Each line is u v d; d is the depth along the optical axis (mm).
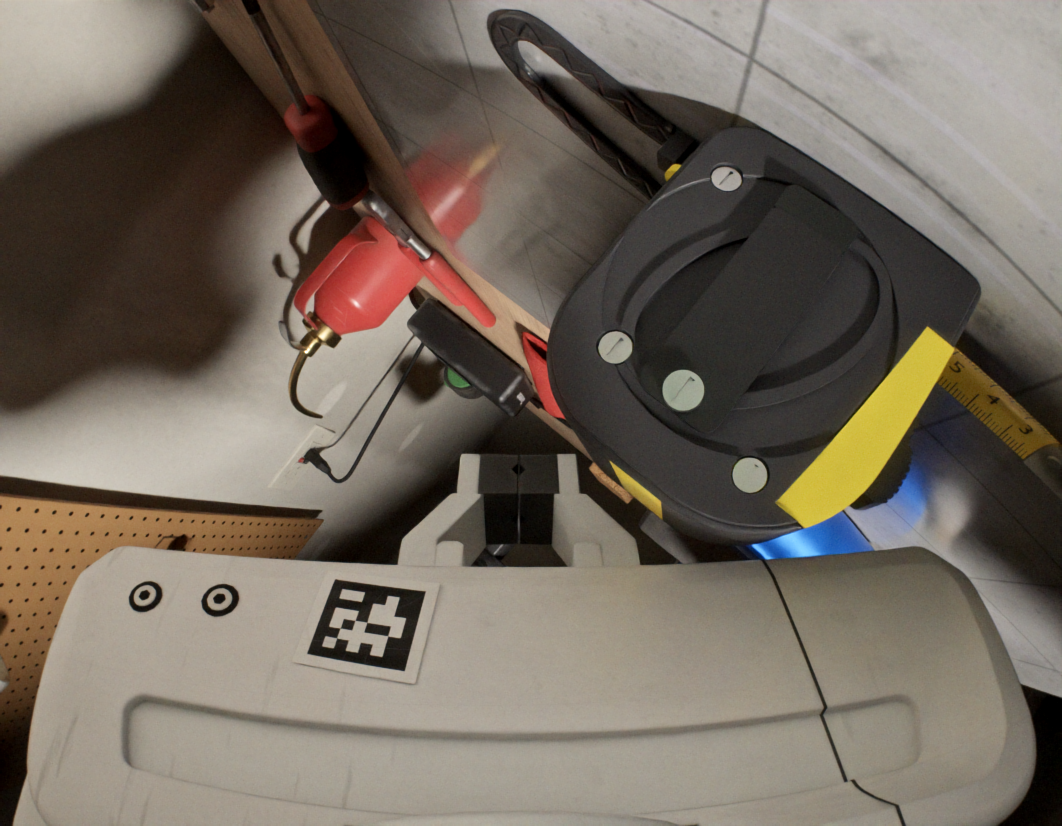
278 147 500
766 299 98
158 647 105
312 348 568
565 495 159
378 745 98
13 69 239
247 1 212
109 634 105
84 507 528
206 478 752
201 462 720
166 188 424
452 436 1555
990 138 68
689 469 96
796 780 92
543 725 100
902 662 107
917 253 96
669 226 106
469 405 1500
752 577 126
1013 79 57
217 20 297
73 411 475
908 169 88
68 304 404
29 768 78
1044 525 137
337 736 98
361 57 214
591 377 102
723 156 107
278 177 527
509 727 100
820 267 97
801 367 97
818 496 92
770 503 92
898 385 93
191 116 396
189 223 471
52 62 262
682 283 104
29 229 329
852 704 101
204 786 84
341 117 320
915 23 62
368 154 356
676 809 89
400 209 439
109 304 446
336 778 92
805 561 130
